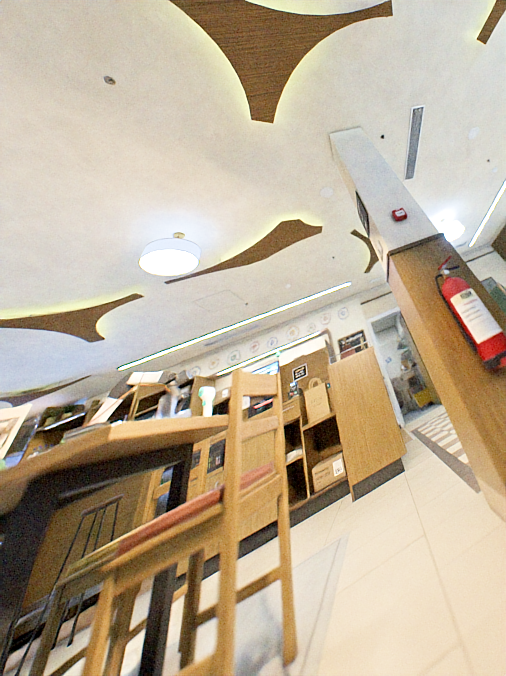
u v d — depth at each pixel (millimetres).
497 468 766
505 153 4089
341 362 2467
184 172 2289
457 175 4030
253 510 779
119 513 2749
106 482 836
